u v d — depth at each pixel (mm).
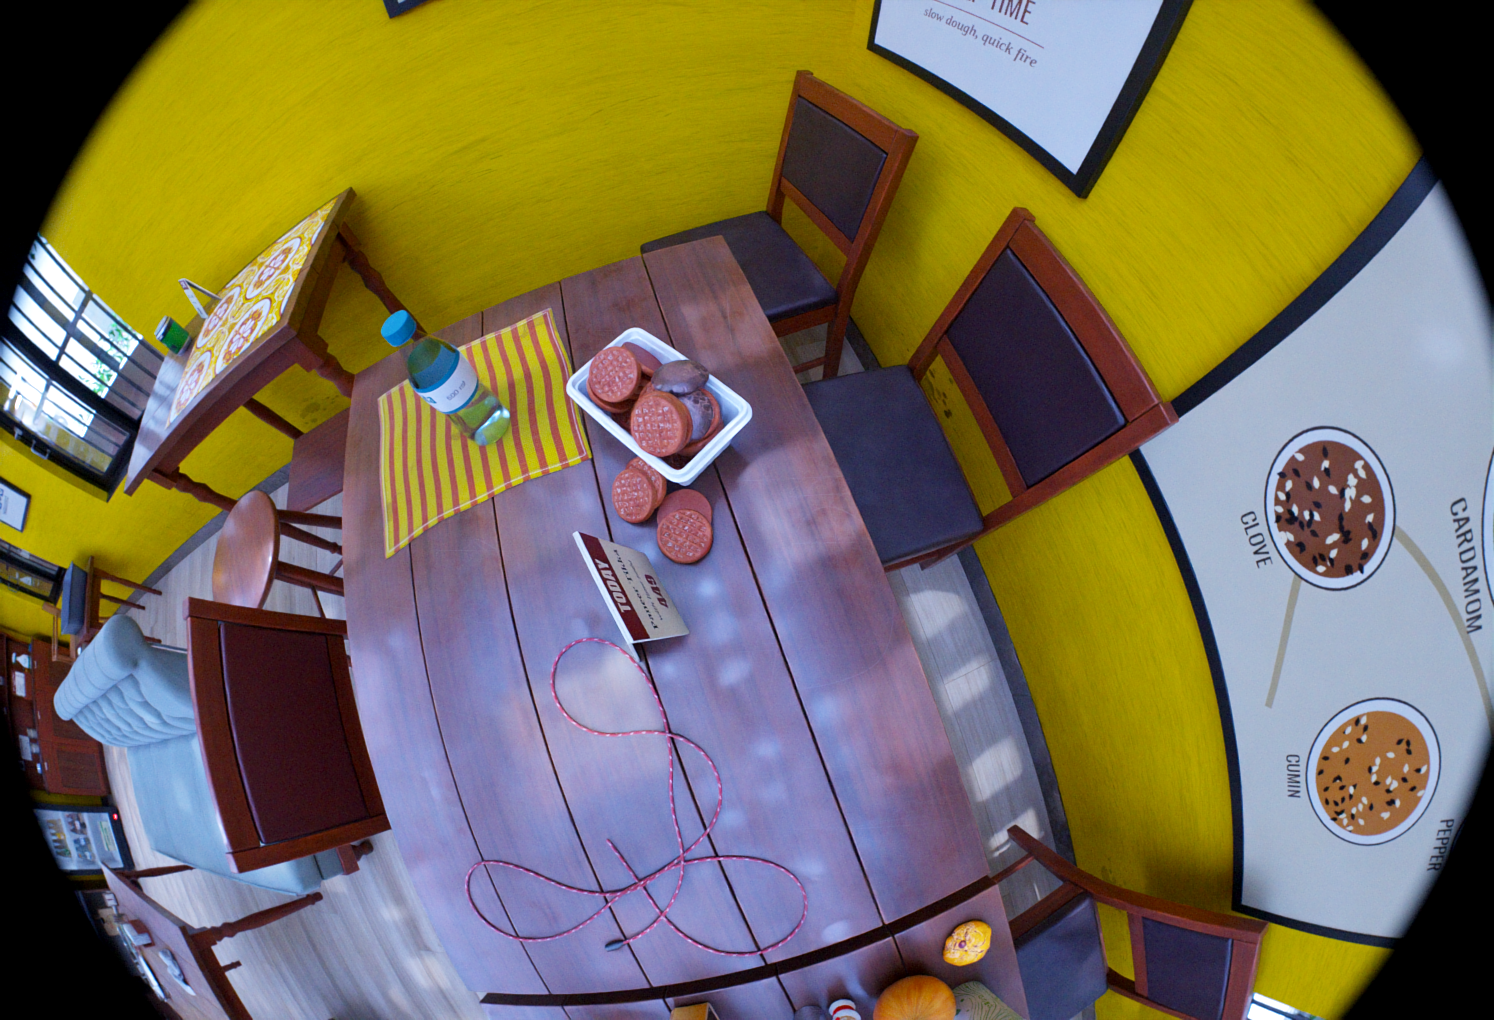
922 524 802
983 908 350
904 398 884
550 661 435
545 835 377
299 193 506
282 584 1180
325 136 433
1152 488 529
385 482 494
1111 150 350
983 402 750
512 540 474
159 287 348
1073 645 836
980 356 715
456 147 660
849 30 645
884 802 396
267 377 522
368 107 442
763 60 708
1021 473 697
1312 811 205
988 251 610
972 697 1133
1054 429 601
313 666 533
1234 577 401
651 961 333
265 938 621
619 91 699
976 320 694
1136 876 619
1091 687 792
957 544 943
